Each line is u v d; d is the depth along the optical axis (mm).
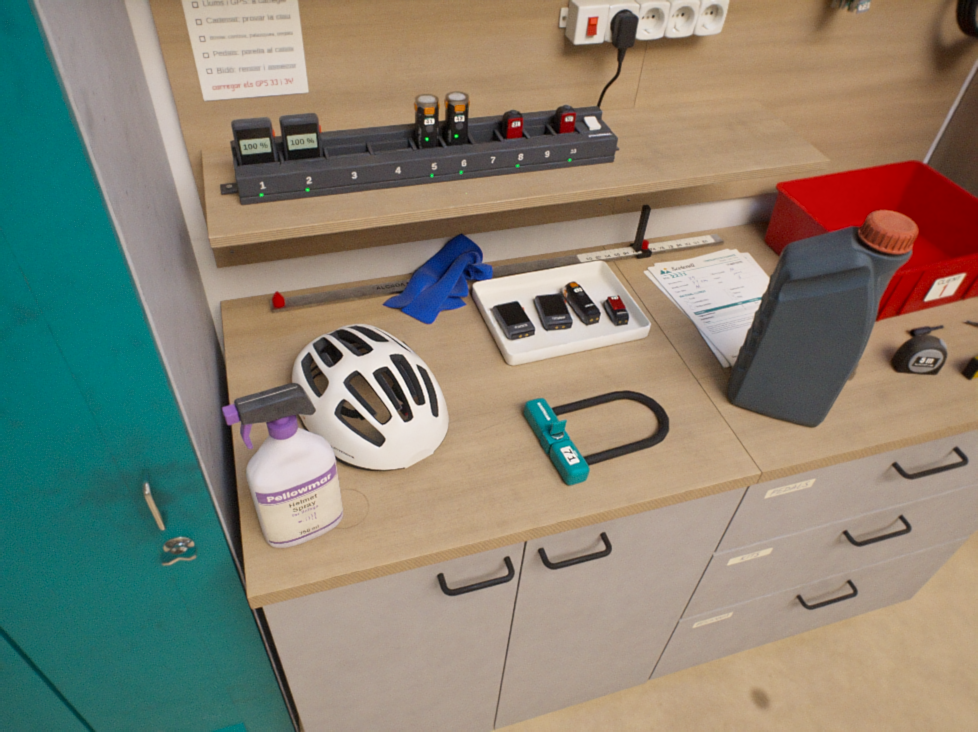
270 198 1006
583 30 1110
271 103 1086
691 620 1481
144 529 925
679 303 1372
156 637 1105
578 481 1058
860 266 957
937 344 1231
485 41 1118
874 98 1429
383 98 1132
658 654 1564
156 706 1253
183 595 1050
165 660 1158
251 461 880
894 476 1285
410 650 1186
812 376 1095
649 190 1113
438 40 1096
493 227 1368
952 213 1497
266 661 1259
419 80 1130
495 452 1103
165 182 1025
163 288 839
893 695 1781
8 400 729
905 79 1419
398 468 1048
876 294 989
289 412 828
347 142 1051
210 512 941
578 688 1562
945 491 1418
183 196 1162
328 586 956
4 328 672
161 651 1136
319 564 956
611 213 1431
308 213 997
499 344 1250
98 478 840
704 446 1133
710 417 1177
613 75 1224
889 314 1363
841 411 1201
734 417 1179
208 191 1022
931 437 1195
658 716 1717
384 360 1053
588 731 1685
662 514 1120
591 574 1192
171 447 840
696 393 1213
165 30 977
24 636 1005
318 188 1018
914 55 1385
